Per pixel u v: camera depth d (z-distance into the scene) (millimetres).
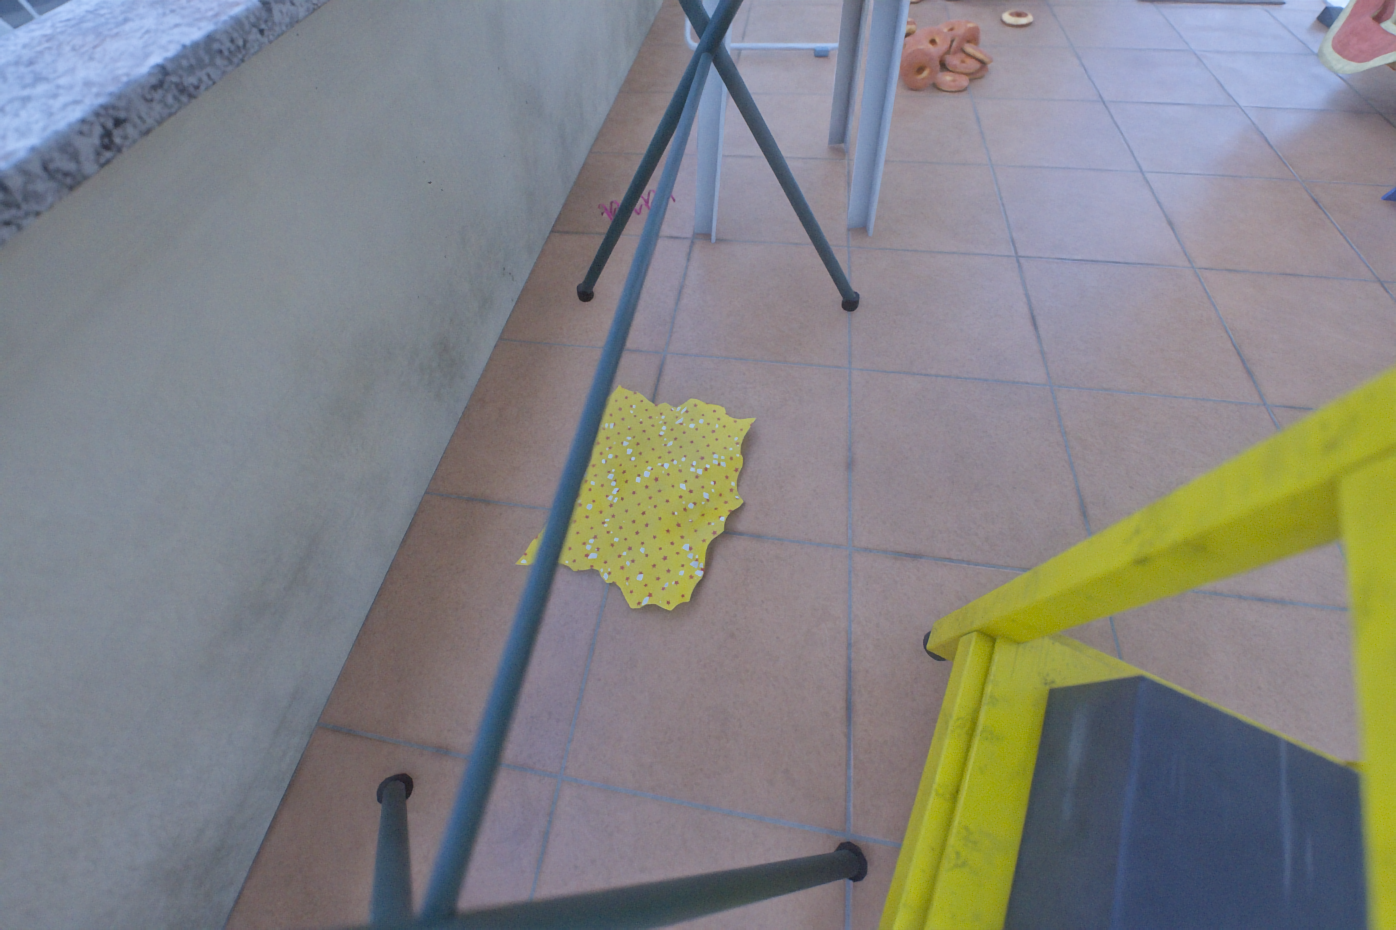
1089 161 984
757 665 541
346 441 539
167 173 351
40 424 300
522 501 664
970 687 397
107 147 286
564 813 482
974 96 1141
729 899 284
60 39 346
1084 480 629
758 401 725
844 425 695
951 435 675
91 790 342
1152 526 251
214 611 418
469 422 739
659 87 1256
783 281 854
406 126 572
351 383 537
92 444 326
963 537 601
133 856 372
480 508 663
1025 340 754
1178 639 526
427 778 504
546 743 514
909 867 344
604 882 452
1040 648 396
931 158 1020
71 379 312
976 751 363
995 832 337
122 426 342
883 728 502
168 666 386
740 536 620
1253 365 704
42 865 318
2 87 305
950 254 864
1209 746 272
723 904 280
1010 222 899
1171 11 1328
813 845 457
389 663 566
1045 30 1303
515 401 754
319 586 524
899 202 949
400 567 626
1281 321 743
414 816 487
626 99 1233
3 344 280
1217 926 233
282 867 471
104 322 325
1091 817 282
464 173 688
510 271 839
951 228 900
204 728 418
